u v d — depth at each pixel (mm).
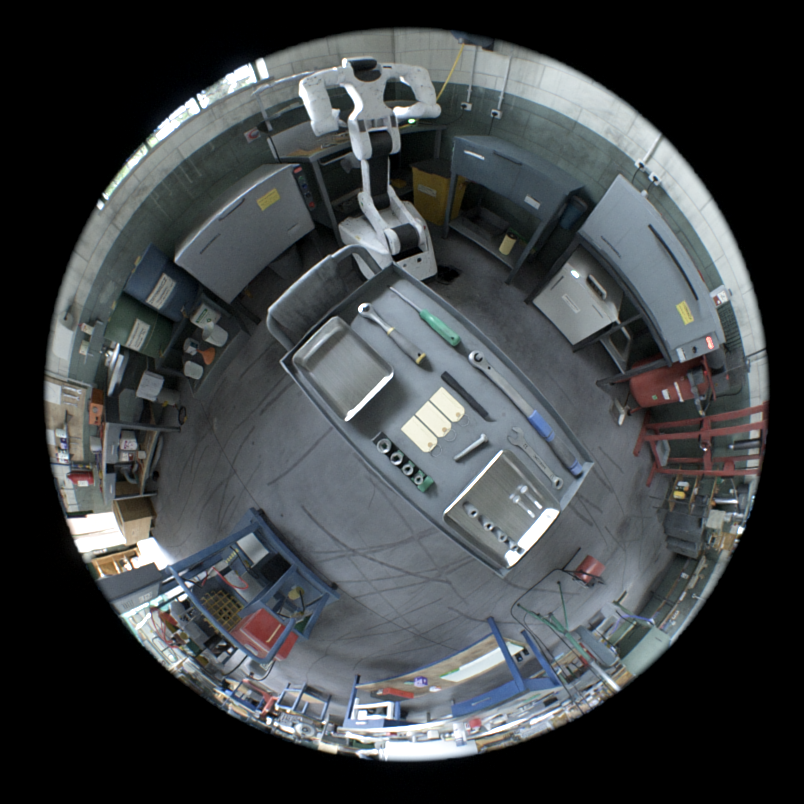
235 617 436
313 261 1419
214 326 1013
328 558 1056
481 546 367
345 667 779
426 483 403
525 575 1005
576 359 1268
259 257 918
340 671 752
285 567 1028
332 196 1294
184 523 1026
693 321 259
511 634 867
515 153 521
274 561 1032
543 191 570
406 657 846
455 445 424
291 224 903
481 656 679
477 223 1275
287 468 1159
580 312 1000
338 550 1069
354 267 1291
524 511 391
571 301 1005
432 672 646
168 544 933
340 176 1178
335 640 883
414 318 470
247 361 1281
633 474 1092
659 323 487
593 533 1028
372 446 424
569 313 1086
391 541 1085
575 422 1191
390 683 596
